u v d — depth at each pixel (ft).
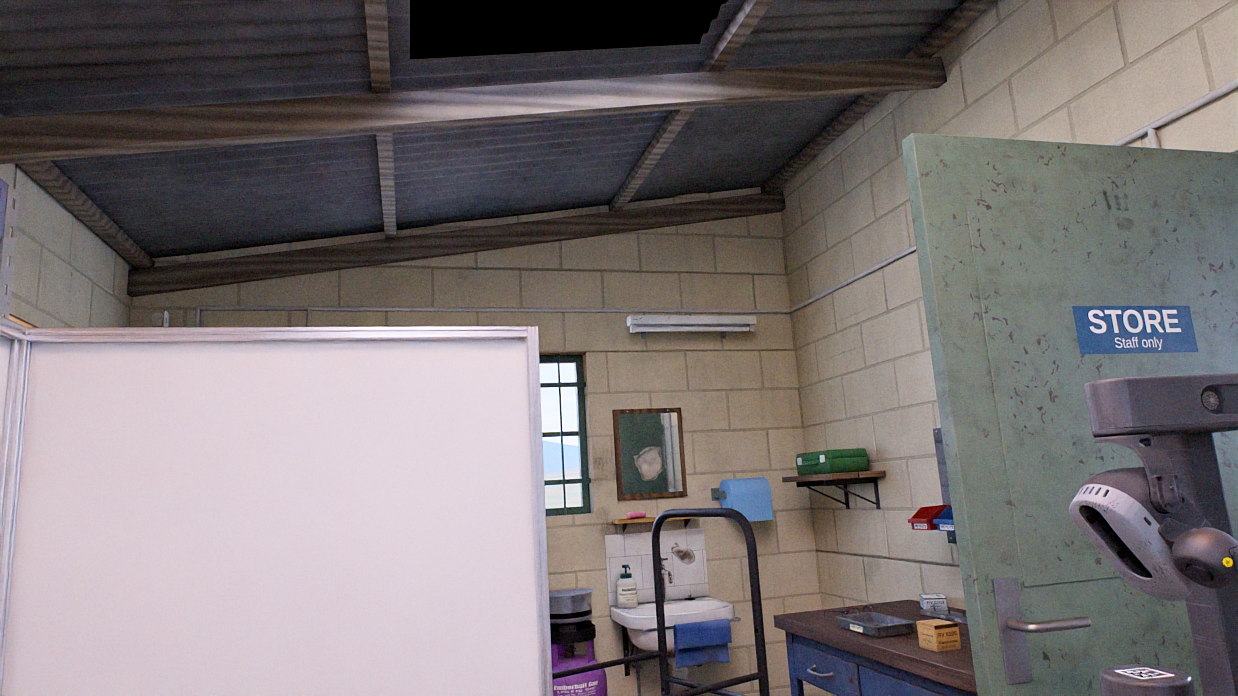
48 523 3.820
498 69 7.661
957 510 4.662
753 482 11.594
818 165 12.069
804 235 12.520
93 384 3.990
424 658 4.137
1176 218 5.436
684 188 12.499
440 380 4.448
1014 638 4.491
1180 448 2.509
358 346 4.368
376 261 11.074
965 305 4.882
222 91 7.059
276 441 4.160
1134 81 6.833
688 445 12.001
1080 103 7.381
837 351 11.586
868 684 7.605
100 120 6.547
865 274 10.763
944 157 5.072
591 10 7.122
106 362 4.025
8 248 4.151
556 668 9.873
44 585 3.765
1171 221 5.420
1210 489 2.475
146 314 10.290
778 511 12.205
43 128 6.414
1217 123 6.138
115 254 9.755
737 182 12.795
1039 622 4.362
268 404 4.187
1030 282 5.026
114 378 4.020
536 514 4.373
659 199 12.722
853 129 11.118
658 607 8.589
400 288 11.274
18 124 6.369
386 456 4.290
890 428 10.326
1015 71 8.175
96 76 6.381
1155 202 5.432
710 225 12.876
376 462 4.270
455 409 4.437
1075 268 5.136
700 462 12.004
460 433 4.418
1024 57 8.043
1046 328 4.984
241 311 10.621
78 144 6.463
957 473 4.657
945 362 4.764
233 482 4.068
